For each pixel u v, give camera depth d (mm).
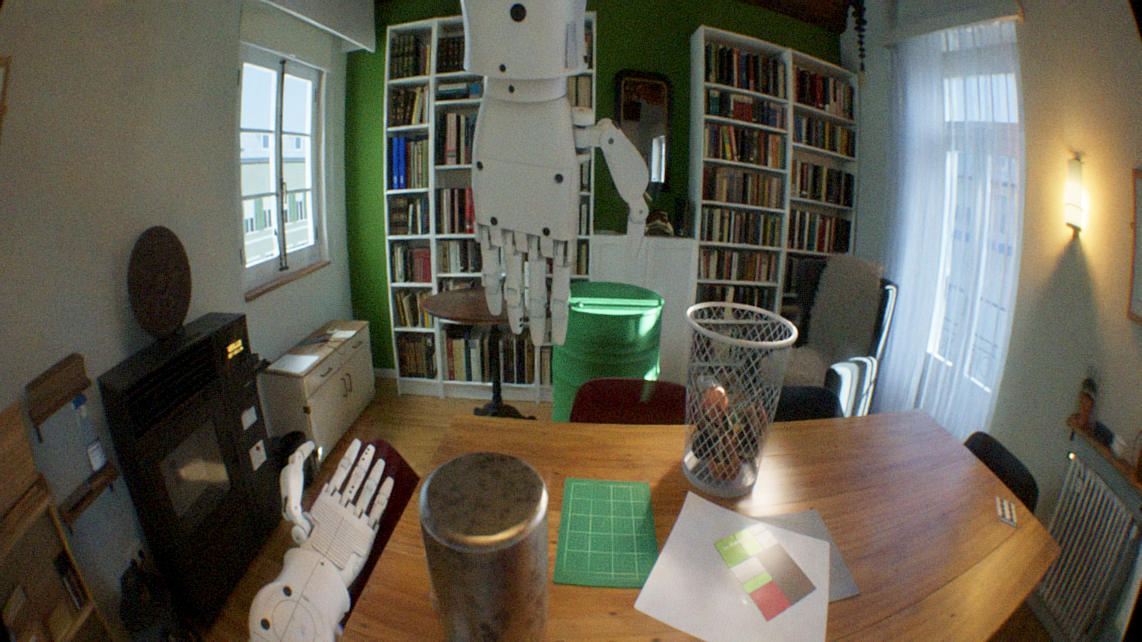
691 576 675
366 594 591
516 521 400
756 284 2810
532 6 164
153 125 903
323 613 235
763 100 2607
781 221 2756
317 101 2426
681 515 834
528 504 426
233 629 949
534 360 3208
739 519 798
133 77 707
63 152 376
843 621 501
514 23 169
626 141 245
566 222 260
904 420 1073
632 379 1389
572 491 915
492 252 295
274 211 2069
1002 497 562
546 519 437
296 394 1903
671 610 609
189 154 1186
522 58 181
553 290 302
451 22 2448
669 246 2723
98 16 380
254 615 184
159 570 845
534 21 169
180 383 970
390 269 2785
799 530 736
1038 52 580
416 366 2967
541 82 204
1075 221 506
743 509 831
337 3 1964
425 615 580
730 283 2808
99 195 631
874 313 2065
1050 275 764
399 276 2808
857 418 1136
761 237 2760
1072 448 509
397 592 612
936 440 920
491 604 386
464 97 2524
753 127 2608
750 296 2907
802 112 2668
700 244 3009
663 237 2755
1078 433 439
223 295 1543
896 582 527
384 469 1012
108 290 728
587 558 729
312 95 2333
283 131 2059
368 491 420
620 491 915
